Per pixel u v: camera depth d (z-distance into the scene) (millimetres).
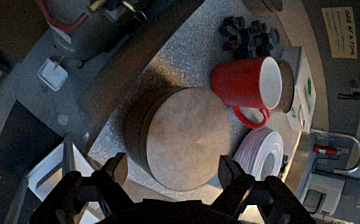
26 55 680
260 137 328
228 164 128
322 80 542
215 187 328
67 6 284
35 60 730
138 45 421
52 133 845
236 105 281
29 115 741
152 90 231
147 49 299
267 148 324
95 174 100
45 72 784
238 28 290
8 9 272
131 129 193
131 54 401
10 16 308
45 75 786
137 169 230
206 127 202
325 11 319
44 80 751
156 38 312
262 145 316
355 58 350
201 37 274
